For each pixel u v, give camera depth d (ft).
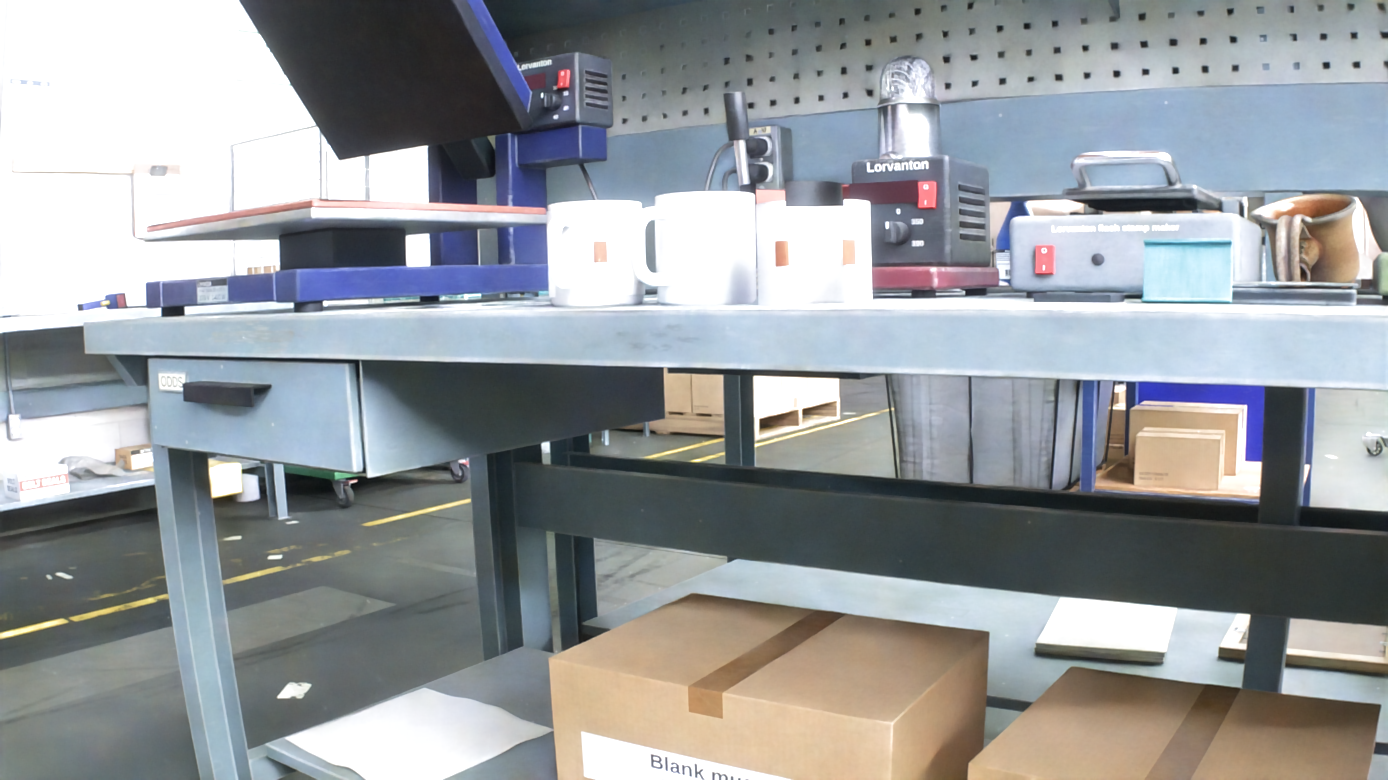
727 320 2.516
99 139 13.178
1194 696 3.553
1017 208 5.395
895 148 4.247
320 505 14.433
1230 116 4.014
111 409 13.631
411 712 5.235
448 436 3.661
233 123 14.994
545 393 4.063
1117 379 2.048
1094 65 4.296
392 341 3.144
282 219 3.751
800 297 2.852
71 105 12.756
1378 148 3.702
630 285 3.117
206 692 4.674
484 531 6.097
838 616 4.330
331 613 9.494
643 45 5.505
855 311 2.339
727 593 7.334
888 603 6.982
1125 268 2.866
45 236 12.639
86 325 4.259
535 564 6.570
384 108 4.774
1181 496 10.203
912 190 3.298
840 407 24.374
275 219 3.775
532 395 4.004
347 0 4.346
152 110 13.828
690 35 5.346
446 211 4.188
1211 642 5.829
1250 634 4.195
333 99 4.869
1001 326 2.166
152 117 13.841
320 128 5.070
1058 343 2.106
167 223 4.220
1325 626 5.786
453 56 4.358
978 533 4.737
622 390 4.450
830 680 3.620
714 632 4.177
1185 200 2.968
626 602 9.840
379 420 3.406
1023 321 2.140
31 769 5.841
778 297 2.618
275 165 15.698
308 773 4.601
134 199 13.629
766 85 5.149
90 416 13.360
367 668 8.071
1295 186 3.909
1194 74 4.072
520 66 4.878
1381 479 13.897
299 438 3.492
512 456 6.372
